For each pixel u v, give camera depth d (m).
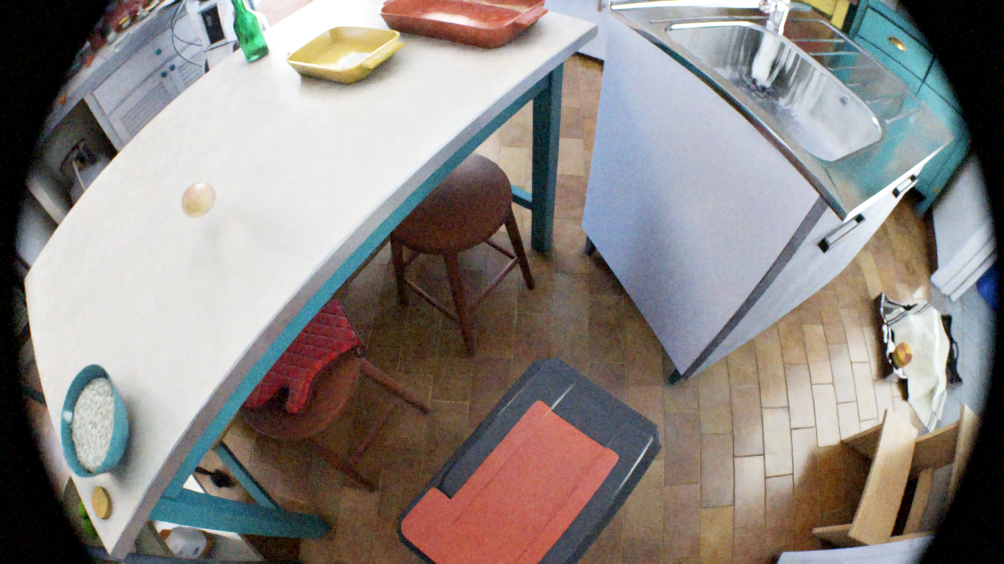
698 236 0.834
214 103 0.739
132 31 1.143
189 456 0.488
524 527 0.602
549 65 0.723
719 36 0.766
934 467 0.785
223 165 0.623
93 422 0.353
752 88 0.845
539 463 0.655
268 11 2.880
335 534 1.026
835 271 1.134
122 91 1.179
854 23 1.139
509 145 1.709
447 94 0.664
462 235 0.932
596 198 1.194
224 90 0.762
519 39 0.754
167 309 0.486
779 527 0.963
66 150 1.313
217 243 0.537
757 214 0.646
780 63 0.777
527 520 0.607
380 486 1.099
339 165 0.593
